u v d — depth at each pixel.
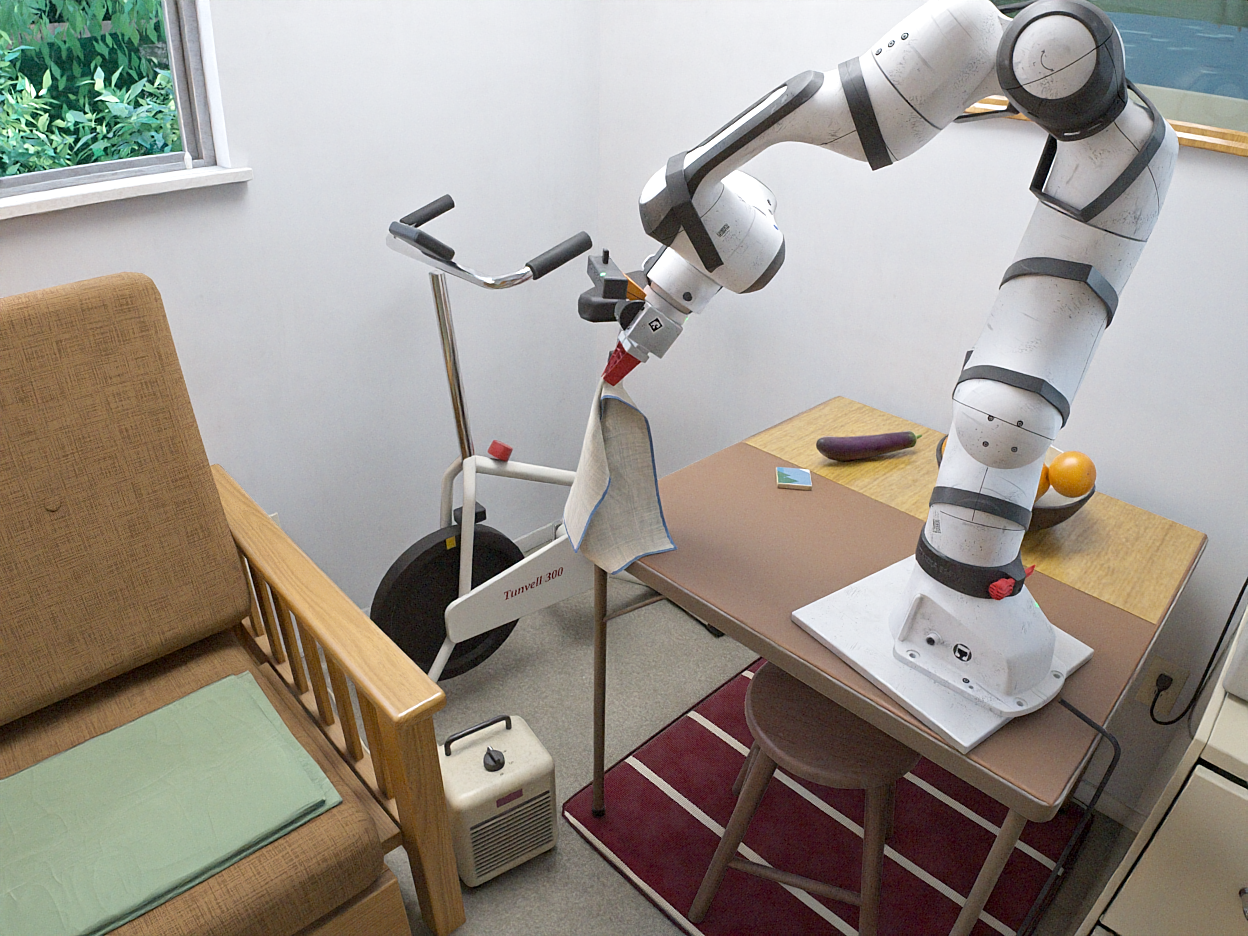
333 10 1.442
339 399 1.778
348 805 1.086
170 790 1.061
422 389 1.929
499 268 1.957
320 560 1.896
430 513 2.088
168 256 1.406
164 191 1.329
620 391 1.080
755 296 1.825
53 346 1.082
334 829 1.047
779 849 1.491
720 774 1.656
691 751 1.711
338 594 1.234
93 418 1.134
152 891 0.918
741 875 1.441
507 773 1.333
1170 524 1.246
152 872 0.935
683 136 1.821
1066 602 1.060
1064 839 1.494
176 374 1.219
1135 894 0.907
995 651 0.858
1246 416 1.163
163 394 1.201
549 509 2.408
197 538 1.267
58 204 1.213
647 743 1.739
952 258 1.454
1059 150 0.691
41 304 1.067
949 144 1.384
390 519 2.002
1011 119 1.288
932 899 1.388
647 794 1.607
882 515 1.257
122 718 1.193
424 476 2.030
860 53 1.444
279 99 1.440
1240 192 1.071
